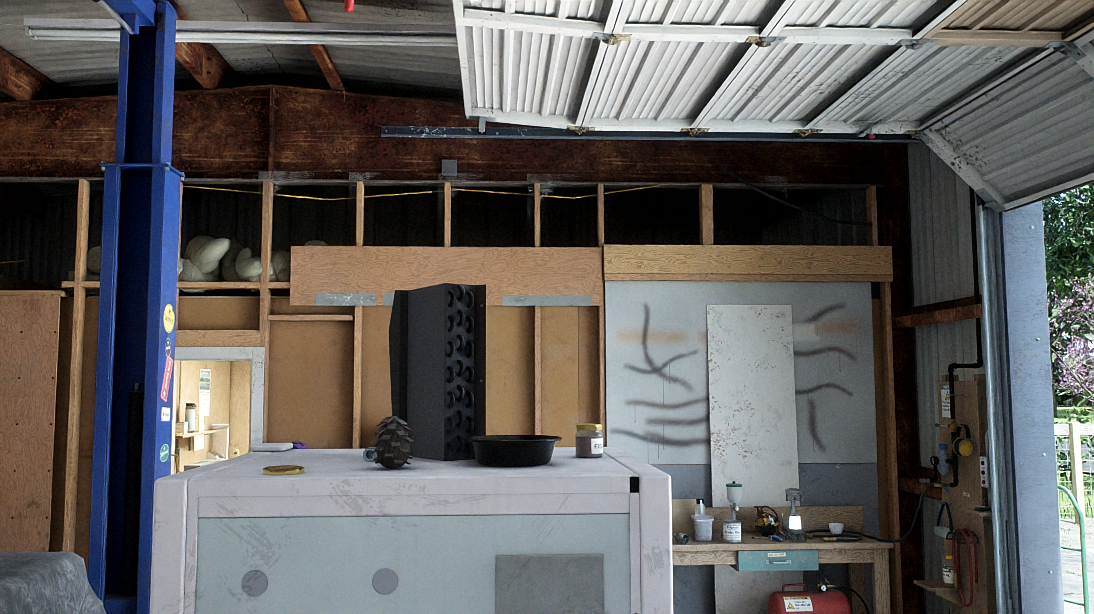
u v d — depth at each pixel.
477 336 1.767
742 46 3.606
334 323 5.870
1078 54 3.463
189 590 1.392
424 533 1.422
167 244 3.873
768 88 4.121
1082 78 3.613
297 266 5.789
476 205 9.443
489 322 5.922
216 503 1.408
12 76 5.706
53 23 4.804
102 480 3.715
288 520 1.413
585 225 9.482
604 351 5.856
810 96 4.238
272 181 5.876
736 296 5.919
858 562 5.276
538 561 1.422
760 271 5.914
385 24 4.896
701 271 5.894
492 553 1.424
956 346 5.501
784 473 5.780
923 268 5.933
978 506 4.876
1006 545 4.617
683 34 3.369
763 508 5.666
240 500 1.410
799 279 5.923
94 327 5.790
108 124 5.980
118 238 3.858
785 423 5.822
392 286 5.809
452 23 5.229
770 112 4.486
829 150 6.218
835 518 5.683
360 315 5.802
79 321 5.718
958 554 5.002
